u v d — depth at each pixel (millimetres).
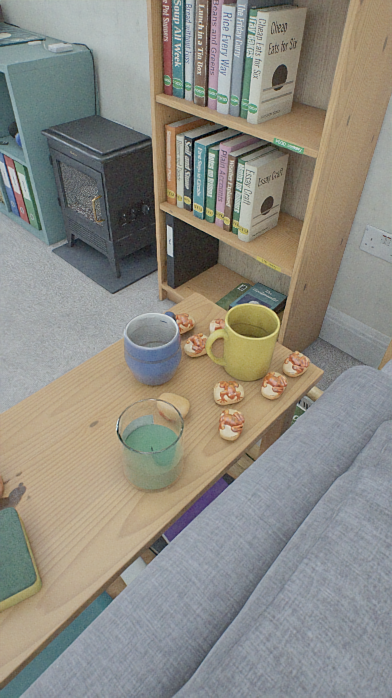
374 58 969
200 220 1470
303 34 1188
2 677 427
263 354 660
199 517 499
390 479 413
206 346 667
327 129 990
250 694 309
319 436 562
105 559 507
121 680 378
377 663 333
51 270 1974
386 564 367
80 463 593
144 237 1922
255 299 1637
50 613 467
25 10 1987
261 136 1122
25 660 440
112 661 387
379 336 1532
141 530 532
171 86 1282
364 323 1560
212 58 1143
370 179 1287
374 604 350
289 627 339
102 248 1876
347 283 1525
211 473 588
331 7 1108
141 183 1753
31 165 1843
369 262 1426
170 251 1651
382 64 1008
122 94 1826
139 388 687
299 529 424
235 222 1388
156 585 433
